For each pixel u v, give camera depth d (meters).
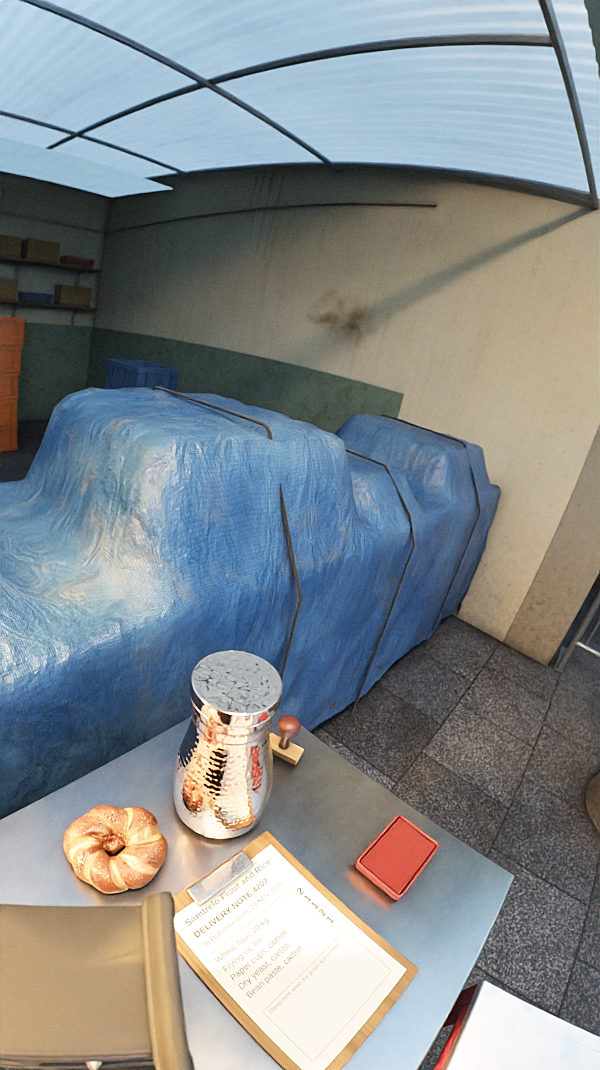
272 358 2.976
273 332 2.914
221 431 0.787
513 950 0.903
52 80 1.411
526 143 1.322
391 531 1.221
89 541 0.717
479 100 1.144
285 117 1.726
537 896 1.063
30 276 3.644
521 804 1.396
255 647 0.897
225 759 0.396
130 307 3.942
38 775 0.546
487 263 1.940
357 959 0.349
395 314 2.339
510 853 1.203
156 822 0.425
